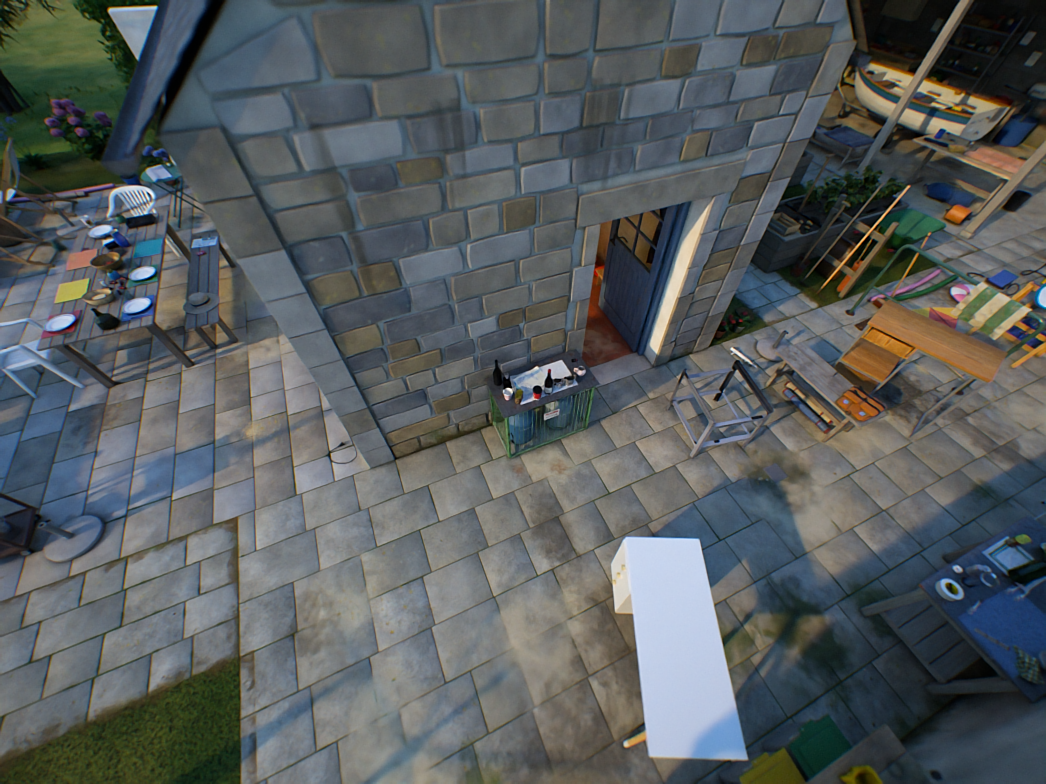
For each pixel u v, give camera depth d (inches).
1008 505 159.67
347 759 111.86
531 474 163.73
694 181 126.21
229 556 143.03
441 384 145.87
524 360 155.34
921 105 320.92
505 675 123.60
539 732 115.96
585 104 96.72
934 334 160.08
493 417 172.13
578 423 178.54
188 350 201.02
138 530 148.01
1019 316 166.04
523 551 145.55
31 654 125.59
